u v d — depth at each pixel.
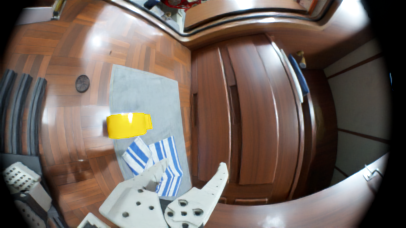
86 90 0.110
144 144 0.249
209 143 0.410
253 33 0.355
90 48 0.094
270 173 0.241
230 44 0.421
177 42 0.453
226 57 0.448
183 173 0.386
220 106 0.411
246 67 0.366
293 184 0.158
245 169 0.305
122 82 0.203
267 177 0.243
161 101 0.334
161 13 0.556
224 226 0.145
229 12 0.314
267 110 0.300
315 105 0.448
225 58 0.450
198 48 0.565
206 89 0.461
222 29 0.362
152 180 0.066
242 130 0.347
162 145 0.312
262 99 0.317
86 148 0.100
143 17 0.219
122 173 0.165
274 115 0.281
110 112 0.171
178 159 0.372
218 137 0.394
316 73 0.399
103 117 0.154
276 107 0.293
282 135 0.262
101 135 0.143
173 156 0.350
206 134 0.424
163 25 0.325
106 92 0.162
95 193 0.074
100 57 0.130
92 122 0.126
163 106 0.341
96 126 0.134
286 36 0.256
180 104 0.434
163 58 0.353
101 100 0.150
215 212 0.217
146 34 0.261
